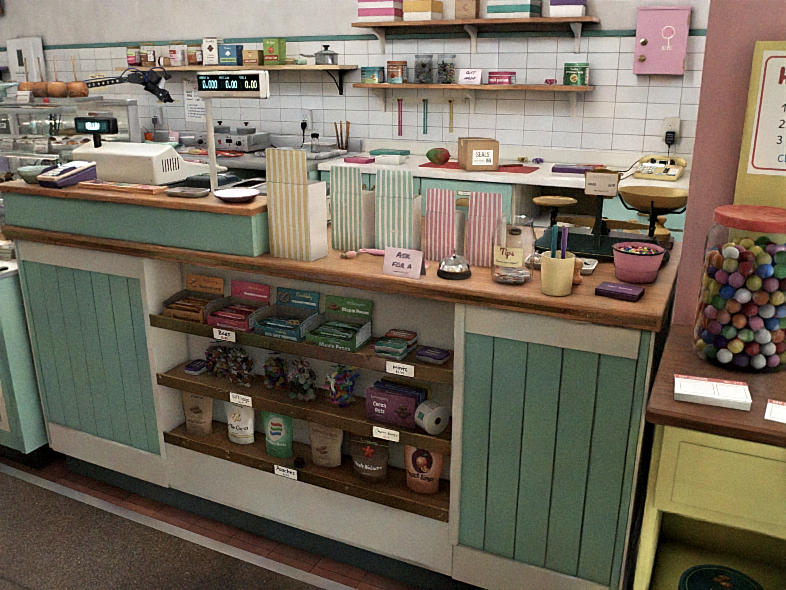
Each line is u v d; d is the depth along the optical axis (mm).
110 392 2286
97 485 2468
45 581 1998
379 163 3712
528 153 3789
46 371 2405
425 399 1874
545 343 1570
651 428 1993
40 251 2226
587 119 3616
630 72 3463
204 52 4334
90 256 2131
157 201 1912
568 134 3680
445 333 1839
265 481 2072
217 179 2270
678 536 1479
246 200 1865
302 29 4180
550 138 3726
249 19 4316
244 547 2151
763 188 1217
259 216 1845
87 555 2110
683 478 1035
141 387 2212
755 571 1389
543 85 3516
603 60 3502
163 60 4536
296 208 1778
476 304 1590
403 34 3907
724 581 1243
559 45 3573
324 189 1810
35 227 2194
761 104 1182
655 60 3323
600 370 1542
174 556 2109
